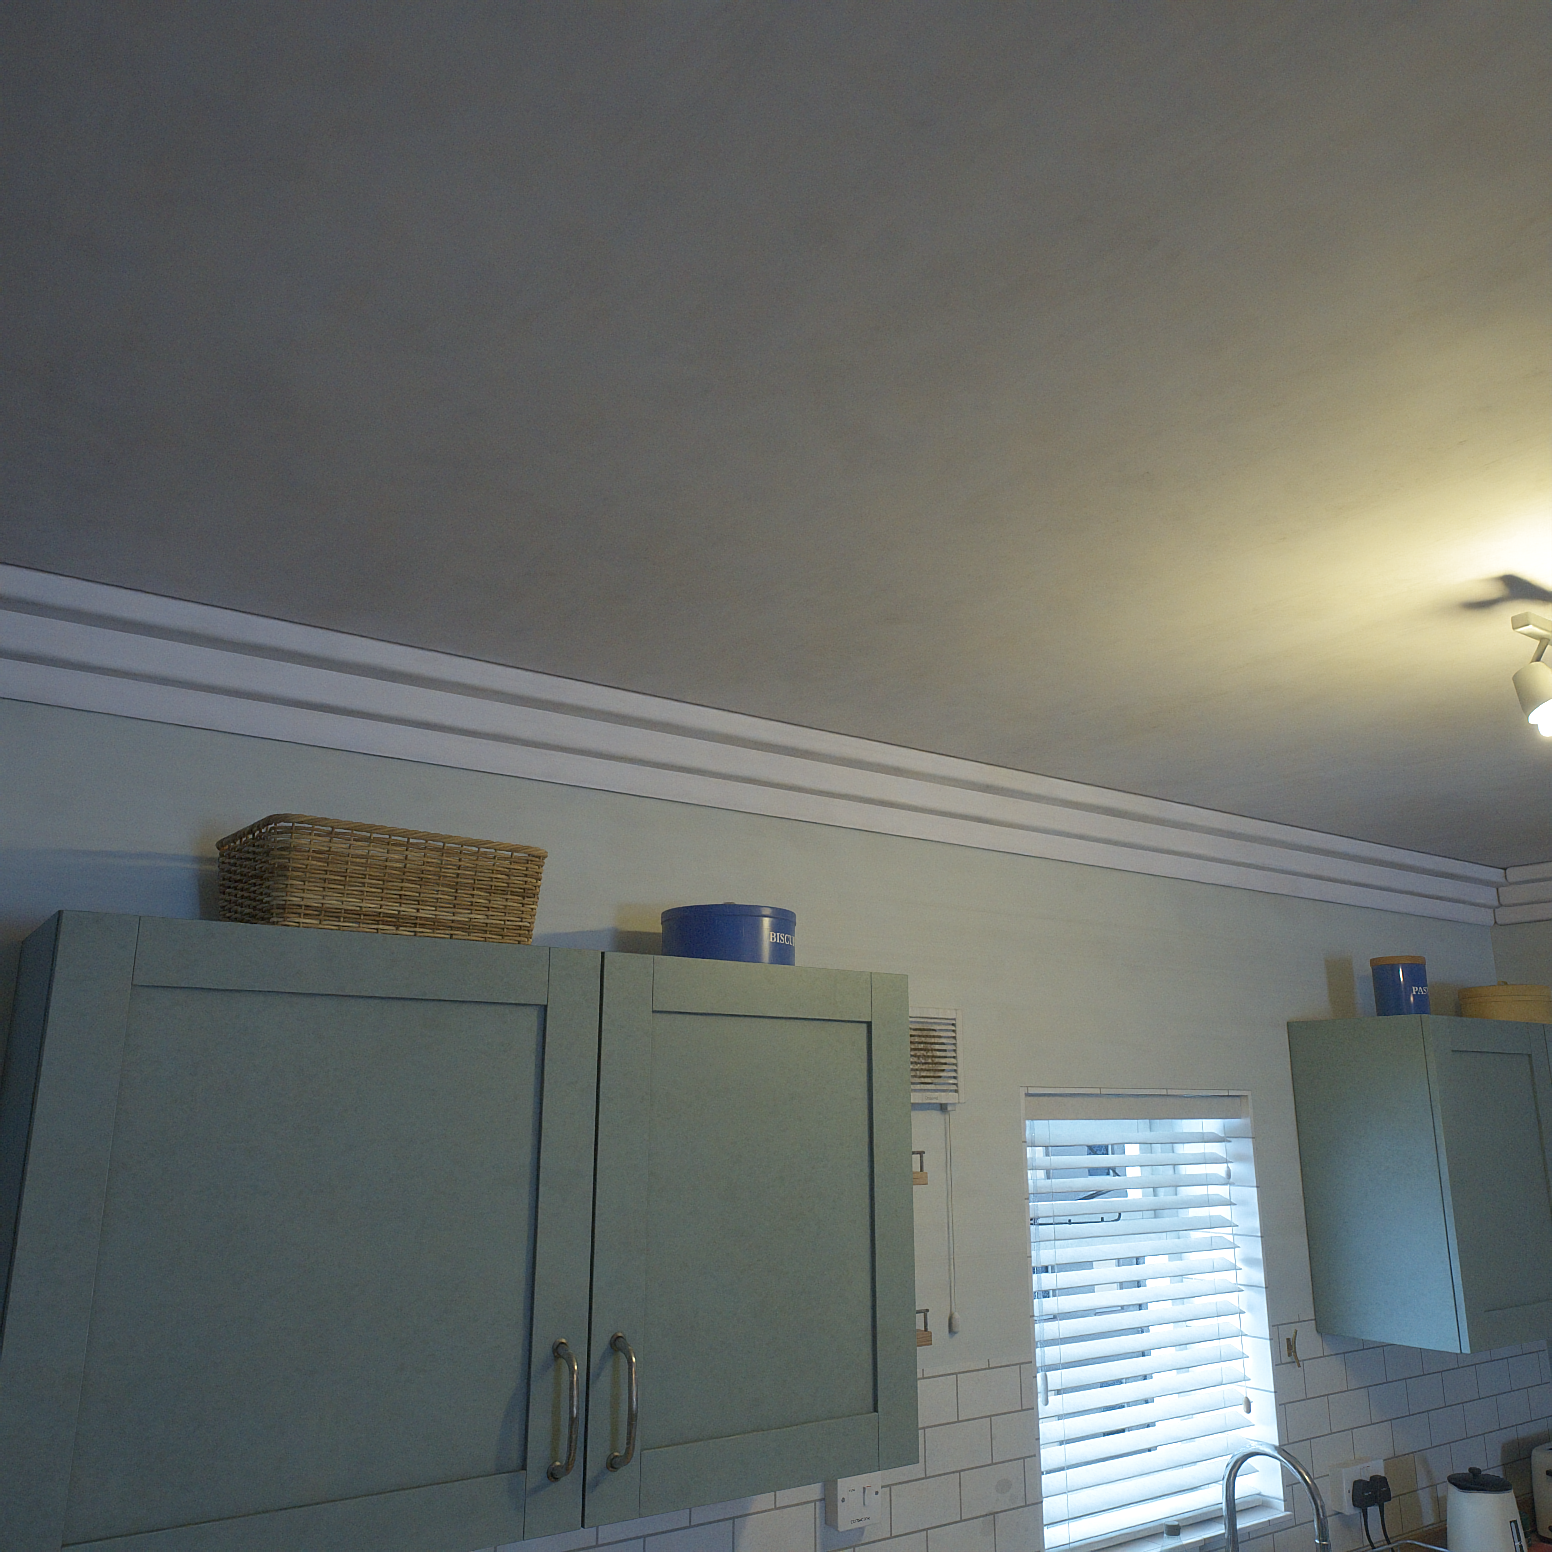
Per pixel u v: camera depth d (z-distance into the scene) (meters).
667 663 1.886
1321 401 1.187
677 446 1.269
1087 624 1.733
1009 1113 2.405
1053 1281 2.473
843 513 1.411
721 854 2.156
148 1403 1.254
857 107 0.840
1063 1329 2.462
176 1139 1.315
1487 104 0.836
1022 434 1.246
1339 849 3.032
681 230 0.957
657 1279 1.585
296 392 1.174
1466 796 2.679
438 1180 1.457
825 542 1.483
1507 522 1.431
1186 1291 2.671
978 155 0.882
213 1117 1.338
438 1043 1.489
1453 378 1.150
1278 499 1.378
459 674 1.836
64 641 1.597
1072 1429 2.422
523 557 1.524
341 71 0.811
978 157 0.884
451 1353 1.427
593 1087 1.579
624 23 0.775
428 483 1.345
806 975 1.797
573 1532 1.785
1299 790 2.631
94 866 1.614
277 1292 1.339
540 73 0.812
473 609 1.683
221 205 0.931
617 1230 1.559
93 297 1.037
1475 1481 2.641
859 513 1.411
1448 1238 2.587
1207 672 1.922
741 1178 1.681
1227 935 2.888
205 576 1.580
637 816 2.078
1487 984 3.490
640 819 2.080
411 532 1.459
